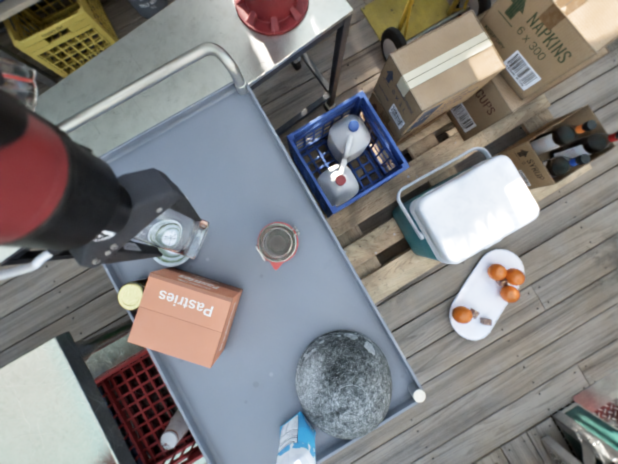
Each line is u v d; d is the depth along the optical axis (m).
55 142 0.179
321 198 1.121
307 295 0.620
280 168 0.634
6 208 0.153
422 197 1.023
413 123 1.009
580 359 1.443
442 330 1.451
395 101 1.023
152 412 1.197
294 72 1.519
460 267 1.467
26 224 0.169
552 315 1.454
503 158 1.006
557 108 1.509
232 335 0.615
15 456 0.593
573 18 0.772
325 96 1.305
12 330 1.451
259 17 0.799
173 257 0.614
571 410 1.404
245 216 0.628
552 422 1.427
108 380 1.204
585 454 1.199
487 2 1.351
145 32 0.816
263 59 0.812
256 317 0.617
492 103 1.090
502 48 0.973
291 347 0.614
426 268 1.323
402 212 1.181
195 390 0.609
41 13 1.537
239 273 0.622
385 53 1.462
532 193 1.341
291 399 0.608
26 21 1.405
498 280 1.402
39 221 0.175
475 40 0.913
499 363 1.441
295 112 1.509
